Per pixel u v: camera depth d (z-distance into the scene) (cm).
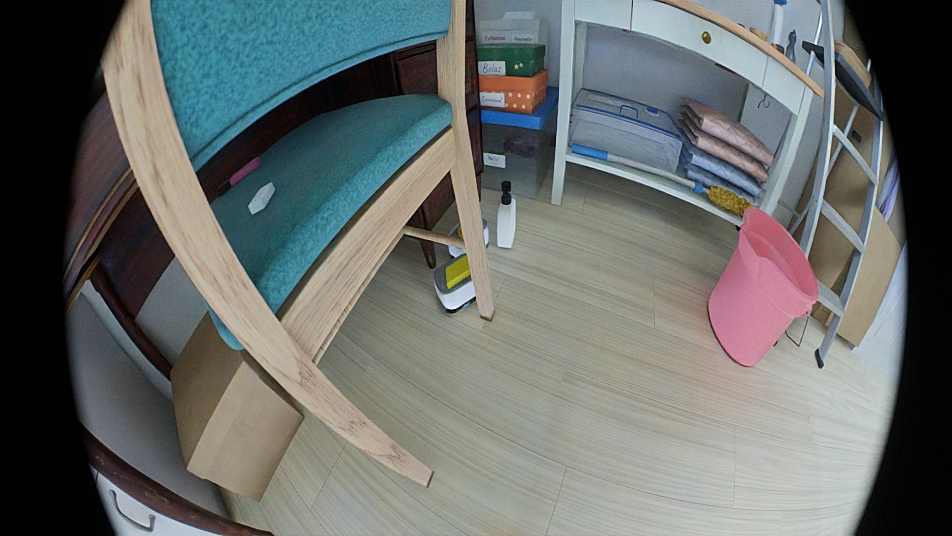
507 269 80.5
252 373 37.4
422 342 66.6
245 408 35.7
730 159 59.3
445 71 33.7
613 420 49.8
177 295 37.6
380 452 30.1
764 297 37.8
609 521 37.0
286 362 17.0
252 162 31.0
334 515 39.3
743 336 45.9
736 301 47.7
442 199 76.2
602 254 81.8
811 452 22.8
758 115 62.6
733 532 25.3
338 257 22.8
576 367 59.0
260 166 32.7
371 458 48.2
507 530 39.0
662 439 44.6
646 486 39.4
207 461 24.3
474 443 50.4
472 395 57.1
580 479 43.4
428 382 59.6
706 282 70.0
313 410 19.8
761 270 37.1
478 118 82.9
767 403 39.6
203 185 39.7
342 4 13.2
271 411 42.7
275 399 43.9
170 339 35.1
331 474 45.0
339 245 22.7
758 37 26.1
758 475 30.0
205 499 25.2
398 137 28.2
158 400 26.0
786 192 67.5
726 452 37.4
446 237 58.5
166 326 33.6
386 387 59.0
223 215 21.2
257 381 39.0
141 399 18.2
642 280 73.5
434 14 24.5
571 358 60.6
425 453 49.3
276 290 16.3
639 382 54.1
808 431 27.0
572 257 81.8
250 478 35.2
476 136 85.9
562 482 43.6
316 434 50.6
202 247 8.8
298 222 18.6
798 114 27.9
